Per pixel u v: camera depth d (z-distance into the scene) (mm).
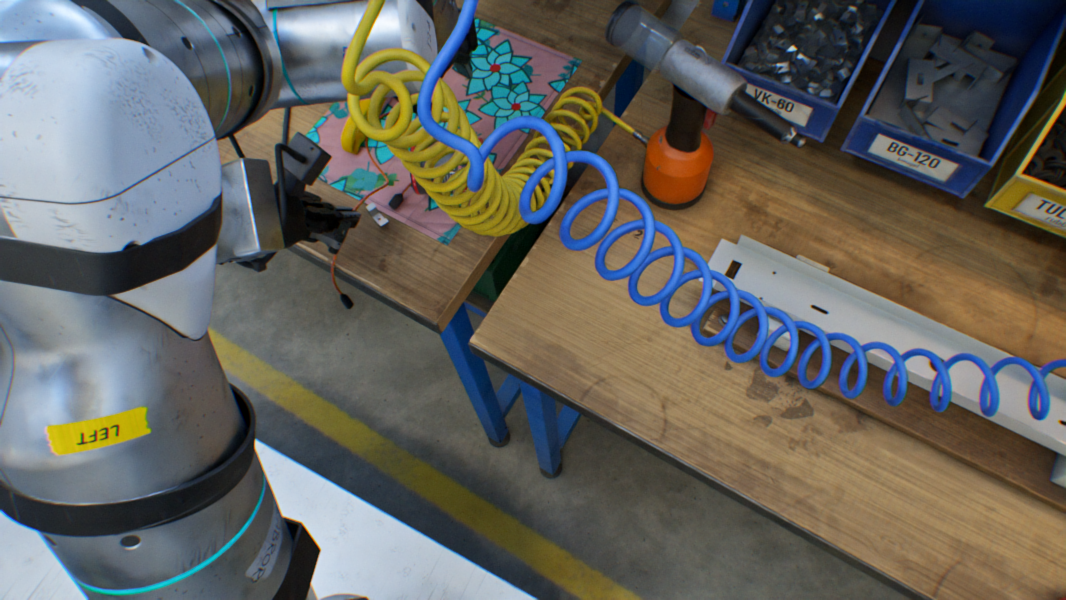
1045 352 838
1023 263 889
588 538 1634
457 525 1666
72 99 240
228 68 462
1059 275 879
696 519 1637
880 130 811
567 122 1033
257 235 696
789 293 843
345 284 1967
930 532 761
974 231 913
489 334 895
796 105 847
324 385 1841
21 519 308
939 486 780
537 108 1047
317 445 1772
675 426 829
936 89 873
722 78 748
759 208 949
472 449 1742
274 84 537
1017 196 784
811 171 969
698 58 760
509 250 1599
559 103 925
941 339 806
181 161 292
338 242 828
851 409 824
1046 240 901
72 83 242
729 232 936
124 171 256
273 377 1860
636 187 976
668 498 1661
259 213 702
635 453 1712
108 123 248
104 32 360
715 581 1577
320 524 905
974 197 935
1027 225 912
